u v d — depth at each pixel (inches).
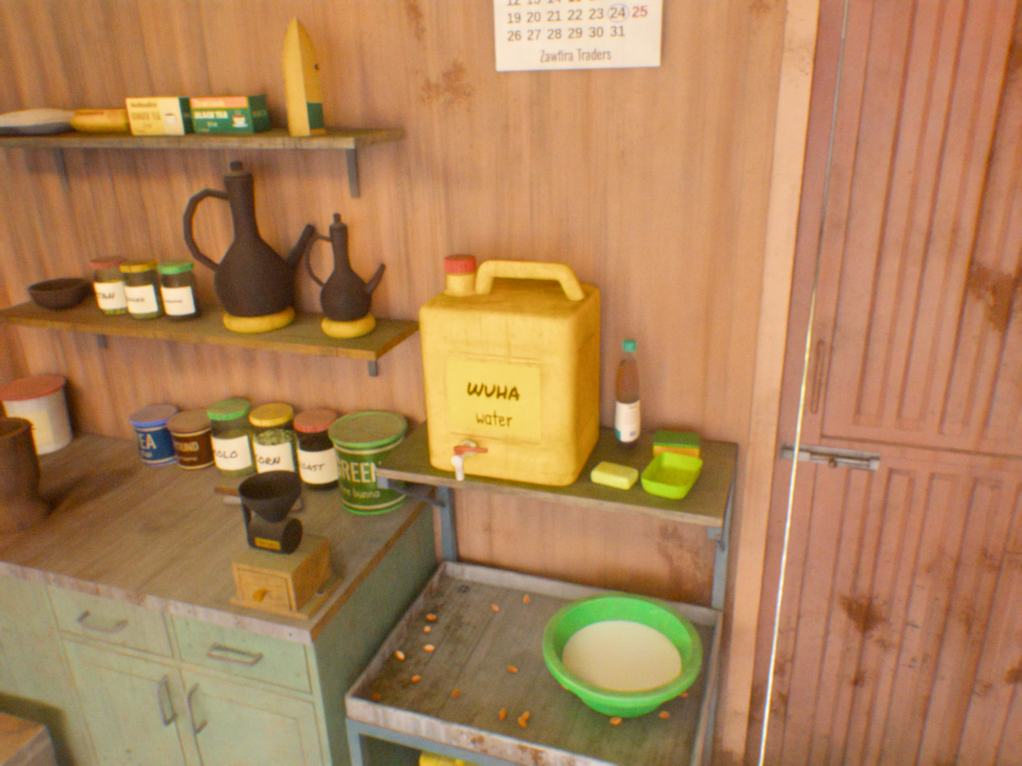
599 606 64.57
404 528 68.28
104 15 67.75
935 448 60.80
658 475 57.77
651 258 59.87
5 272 82.49
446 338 55.40
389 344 63.34
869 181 55.95
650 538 68.61
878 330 59.75
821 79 53.98
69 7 68.77
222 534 66.95
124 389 83.07
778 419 63.53
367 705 58.37
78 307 75.33
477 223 63.25
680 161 56.36
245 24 63.88
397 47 60.20
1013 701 66.84
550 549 72.51
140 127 63.47
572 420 55.22
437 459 59.53
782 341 58.43
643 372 63.29
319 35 62.17
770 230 55.92
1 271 82.58
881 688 70.01
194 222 72.58
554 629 61.32
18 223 79.65
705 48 53.55
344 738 62.42
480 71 58.76
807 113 52.53
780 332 58.24
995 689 66.70
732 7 51.83
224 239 72.16
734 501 64.49
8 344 84.26
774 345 58.73
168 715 65.47
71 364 84.13
